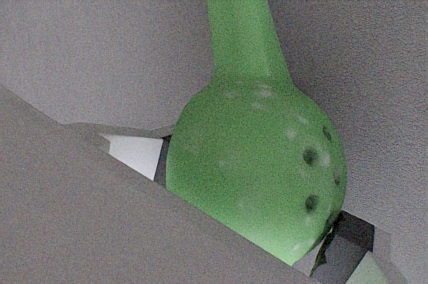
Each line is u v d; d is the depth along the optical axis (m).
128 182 0.051
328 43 0.109
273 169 0.070
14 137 0.053
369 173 0.109
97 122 0.181
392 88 0.101
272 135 0.071
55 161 0.051
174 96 0.149
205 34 0.135
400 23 0.096
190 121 0.079
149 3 0.148
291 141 0.072
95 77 0.176
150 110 0.158
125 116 0.168
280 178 0.070
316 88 0.114
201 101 0.082
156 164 0.095
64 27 0.184
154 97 0.155
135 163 0.091
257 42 0.088
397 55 0.098
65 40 0.185
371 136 0.107
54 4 0.187
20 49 0.215
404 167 0.102
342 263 0.074
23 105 0.066
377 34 0.100
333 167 0.076
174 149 0.079
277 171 0.070
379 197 0.108
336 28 0.107
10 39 0.221
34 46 0.204
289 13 0.115
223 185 0.070
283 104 0.077
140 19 0.152
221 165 0.071
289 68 0.118
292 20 0.115
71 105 0.191
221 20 0.094
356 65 0.106
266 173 0.069
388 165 0.105
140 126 0.163
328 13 0.108
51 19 0.190
